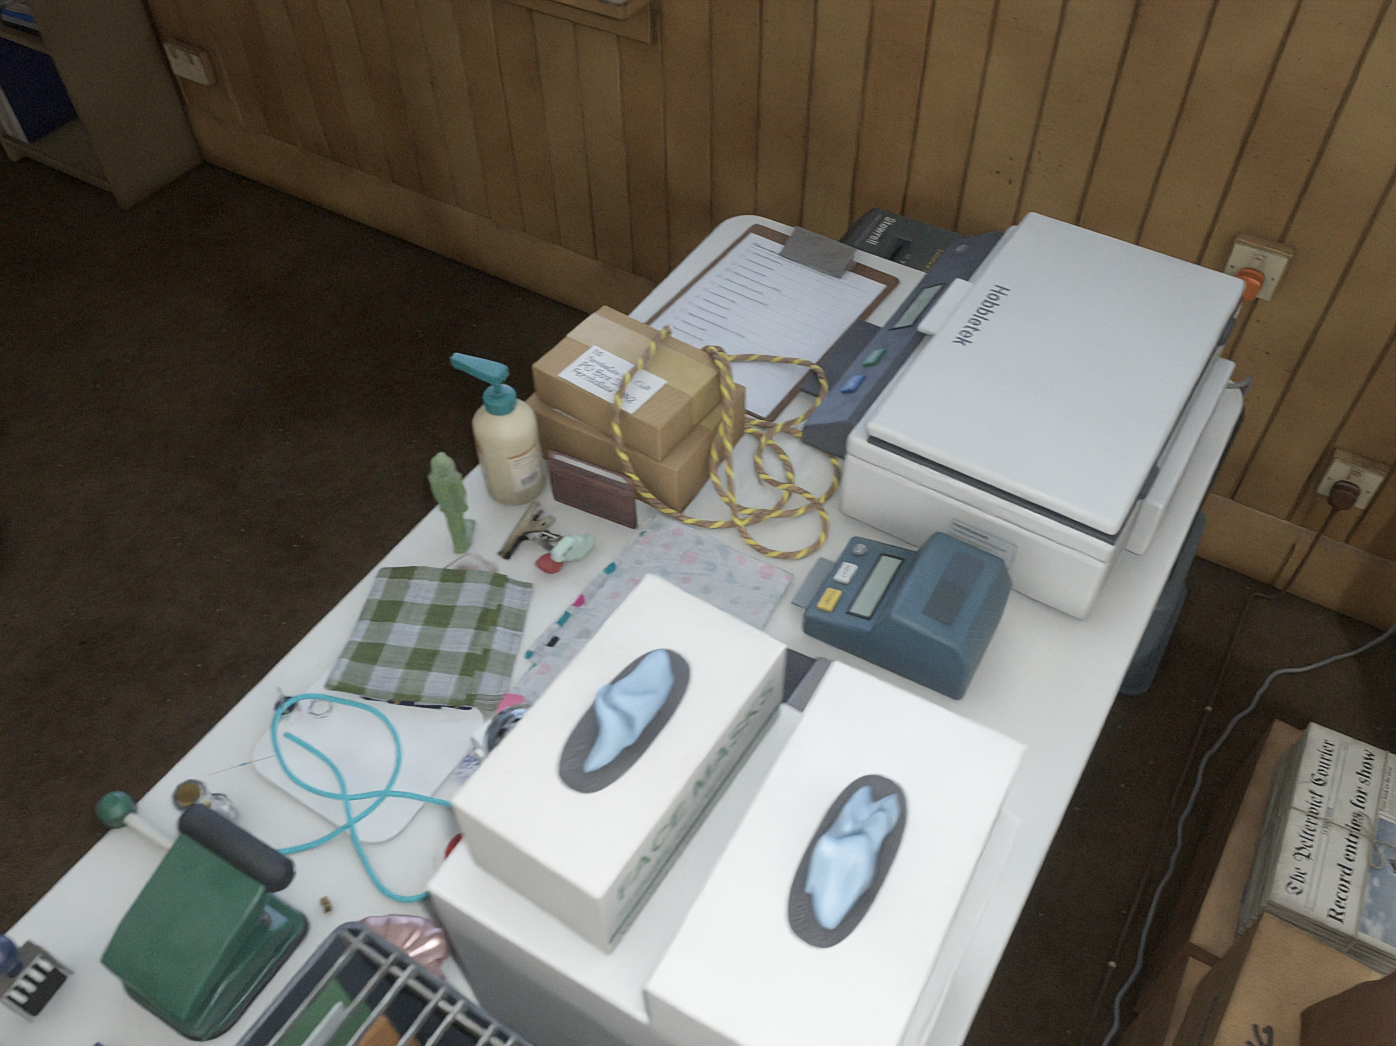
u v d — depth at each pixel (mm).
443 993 664
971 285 1274
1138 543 1161
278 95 2728
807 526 1243
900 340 1266
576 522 1250
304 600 2110
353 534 2212
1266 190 1654
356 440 2378
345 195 2832
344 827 1010
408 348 2563
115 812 1006
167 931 889
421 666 1110
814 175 2058
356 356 2548
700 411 1226
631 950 675
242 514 2248
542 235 2560
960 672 1057
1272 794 1525
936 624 1048
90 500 2275
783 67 1943
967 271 1332
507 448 1194
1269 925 1179
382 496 2276
